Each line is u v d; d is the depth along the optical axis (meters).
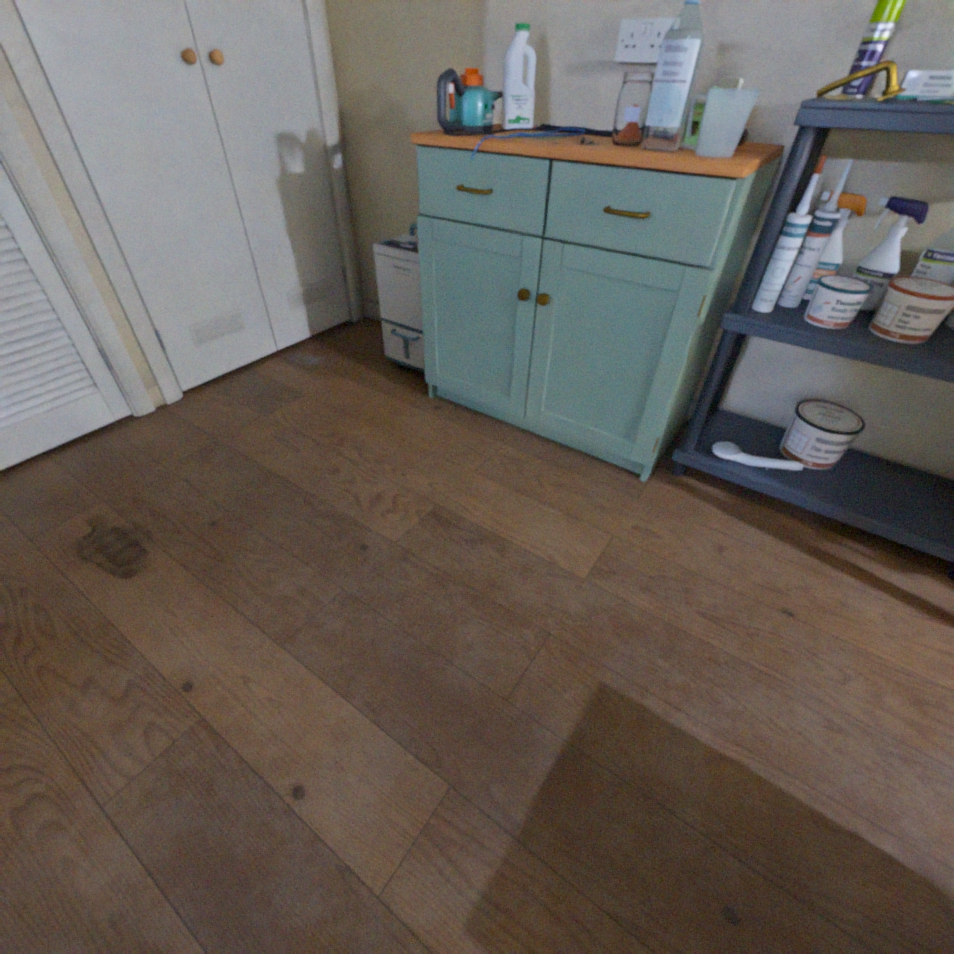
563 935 0.722
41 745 0.912
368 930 0.723
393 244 1.735
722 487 1.508
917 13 1.021
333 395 1.897
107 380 1.645
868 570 1.263
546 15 1.393
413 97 1.748
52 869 0.773
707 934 0.725
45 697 0.981
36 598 1.162
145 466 1.547
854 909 0.749
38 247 1.373
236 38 1.571
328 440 1.668
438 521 1.378
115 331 1.595
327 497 1.448
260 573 1.228
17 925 0.722
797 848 0.807
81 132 1.354
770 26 1.152
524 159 1.195
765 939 0.722
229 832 0.813
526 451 1.636
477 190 1.272
